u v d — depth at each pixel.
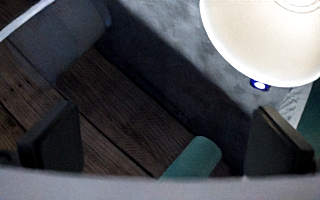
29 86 0.437
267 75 0.174
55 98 0.445
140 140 0.464
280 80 0.166
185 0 0.290
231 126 0.407
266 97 0.316
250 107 0.348
